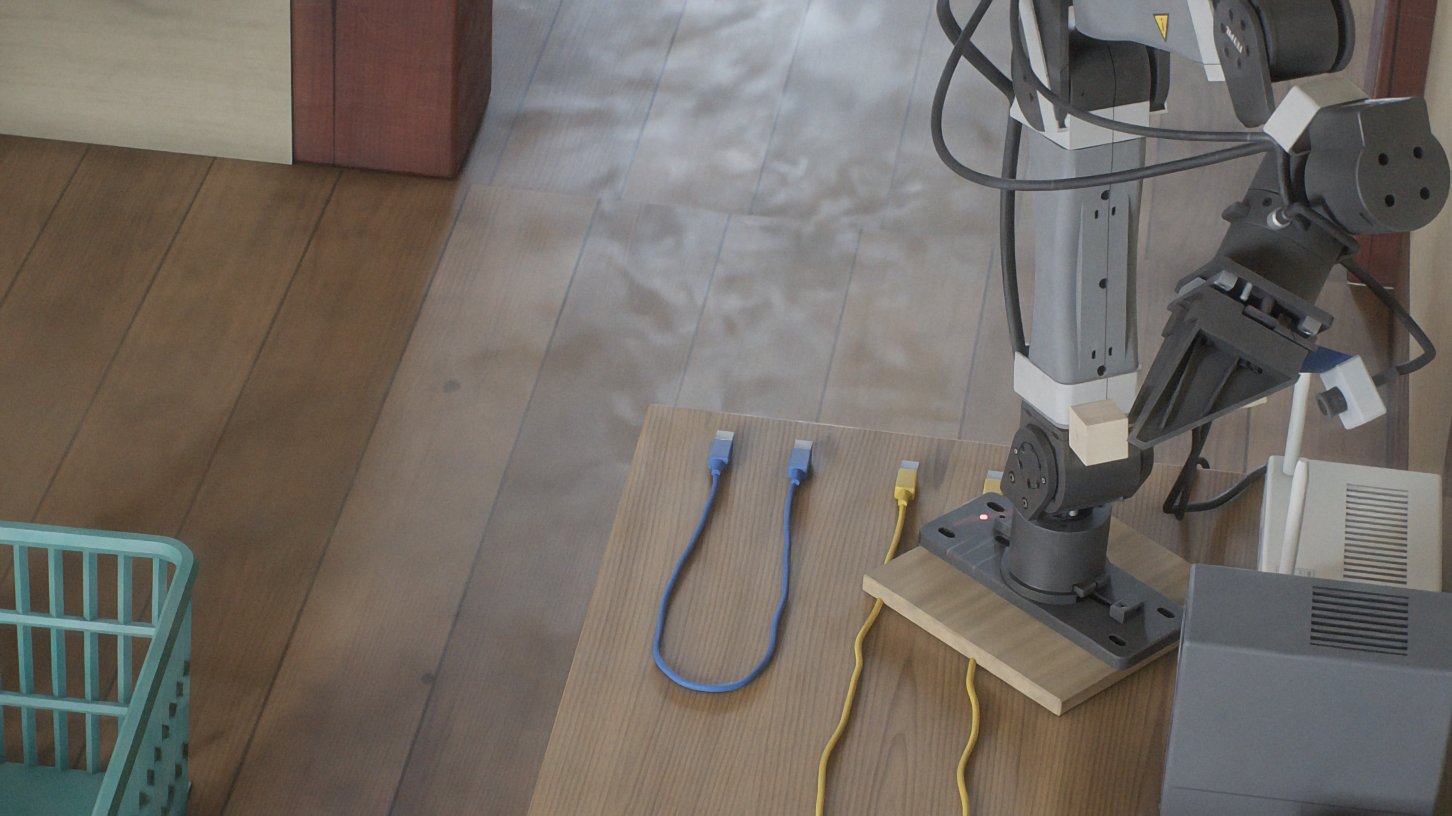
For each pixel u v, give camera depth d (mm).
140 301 4109
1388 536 2675
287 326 4080
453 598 3710
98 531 3343
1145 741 2570
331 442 3912
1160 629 2631
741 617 2664
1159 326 4146
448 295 4141
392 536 3787
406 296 4136
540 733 3550
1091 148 2479
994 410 4004
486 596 3715
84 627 3381
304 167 4344
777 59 4584
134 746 3115
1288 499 2705
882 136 4448
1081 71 2456
